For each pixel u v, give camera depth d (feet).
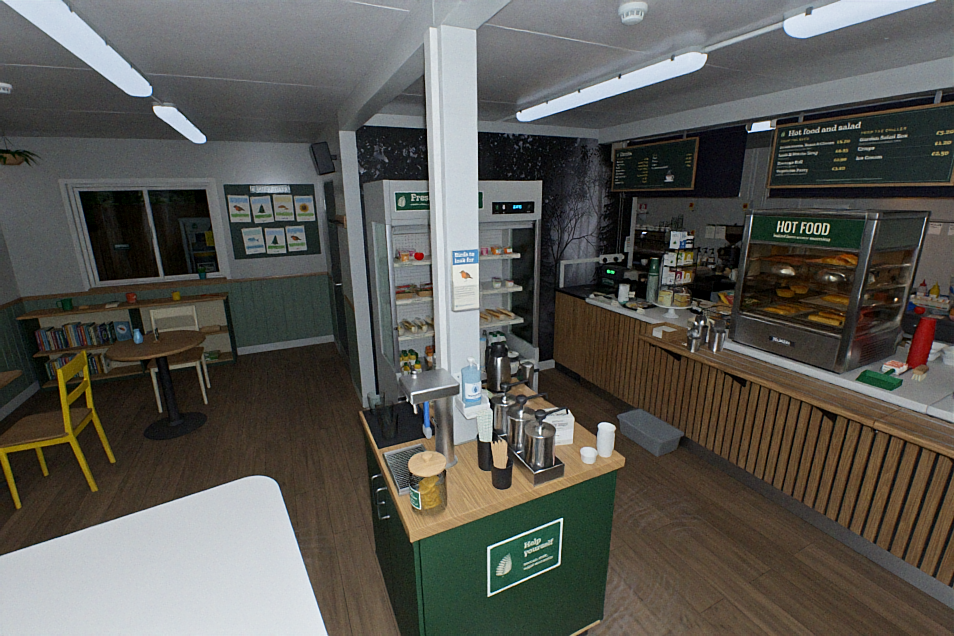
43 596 3.274
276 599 3.379
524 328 14.277
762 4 4.726
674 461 9.715
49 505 8.449
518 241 13.393
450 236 4.677
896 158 7.199
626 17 4.803
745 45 6.050
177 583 3.455
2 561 3.527
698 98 9.411
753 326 8.422
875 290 7.173
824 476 7.417
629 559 7.093
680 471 9.356
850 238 6.778
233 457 10.082
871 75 7.336
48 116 9.981
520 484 4.582
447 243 4.685
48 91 7.794
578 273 14.714
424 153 11.497
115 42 5.543
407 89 8.408
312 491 8.880
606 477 5.028
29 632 3.017
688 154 10.895
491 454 4.753
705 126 10.414
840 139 7.903
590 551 5.234
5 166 12.704
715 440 9.371
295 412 12.219
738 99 9.506
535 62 6.815
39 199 13.227
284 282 16.942
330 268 16.215
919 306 10.764
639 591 6.502
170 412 11.285
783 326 7.901
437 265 4.805
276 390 13.651
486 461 4.769
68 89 7.714
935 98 6.686
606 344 12.286
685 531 7.664
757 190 16.368
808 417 7.569
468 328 5.045
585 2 4.694
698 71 7.347
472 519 4.235
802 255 8.734
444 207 4.622
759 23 5.260
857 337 7.087
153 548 3.749
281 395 13.297
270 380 14.418
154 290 15.125
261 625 3.181
